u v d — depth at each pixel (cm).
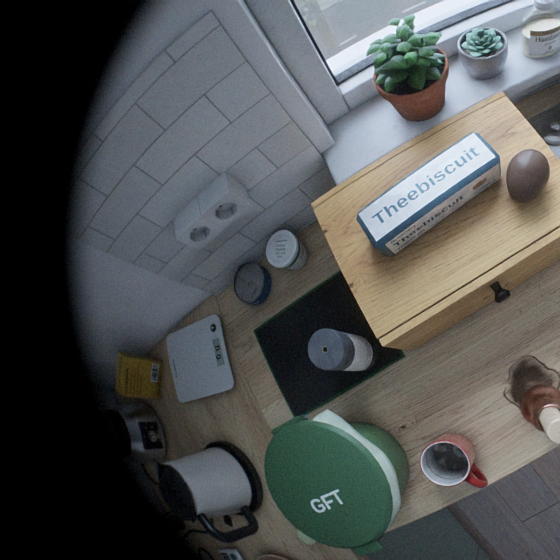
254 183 56.9
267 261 75.1
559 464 145.8
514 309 72.0
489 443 65.5
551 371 68.9
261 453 63.7
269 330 70.8
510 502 141.3
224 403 66.4
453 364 69.5
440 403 67.5
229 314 71.9
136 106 28.8
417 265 57.0
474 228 58.3
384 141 63.8
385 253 54.9
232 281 73.6
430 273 56.6
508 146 61.9
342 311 71.9
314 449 46.3
